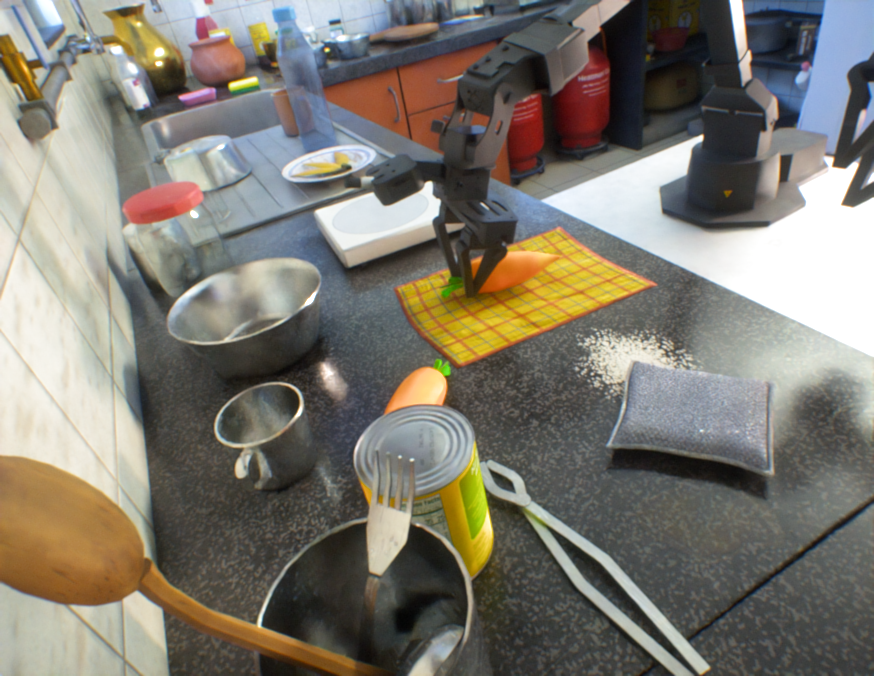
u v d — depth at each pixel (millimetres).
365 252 756
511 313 624
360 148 1138
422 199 839
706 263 775
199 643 375
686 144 1130
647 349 541
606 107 3073
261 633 228
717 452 413
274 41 2325
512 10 2662
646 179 1027
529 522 408
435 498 323
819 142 908
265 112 1939
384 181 535
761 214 840
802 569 351
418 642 322
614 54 3055
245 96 1895
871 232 771
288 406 500
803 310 662
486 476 438
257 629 228
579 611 352
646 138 3203
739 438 410
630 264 668
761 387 449
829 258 738
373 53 2310
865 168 475
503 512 419
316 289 595
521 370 546
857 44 1576
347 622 317
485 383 539
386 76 2322
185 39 2419
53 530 171
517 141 2908
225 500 472
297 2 2552
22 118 614
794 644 318
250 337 547
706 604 343
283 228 926
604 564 365
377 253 764
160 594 201
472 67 543
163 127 1818
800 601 336
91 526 182
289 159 1225
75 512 181
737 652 320
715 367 506
